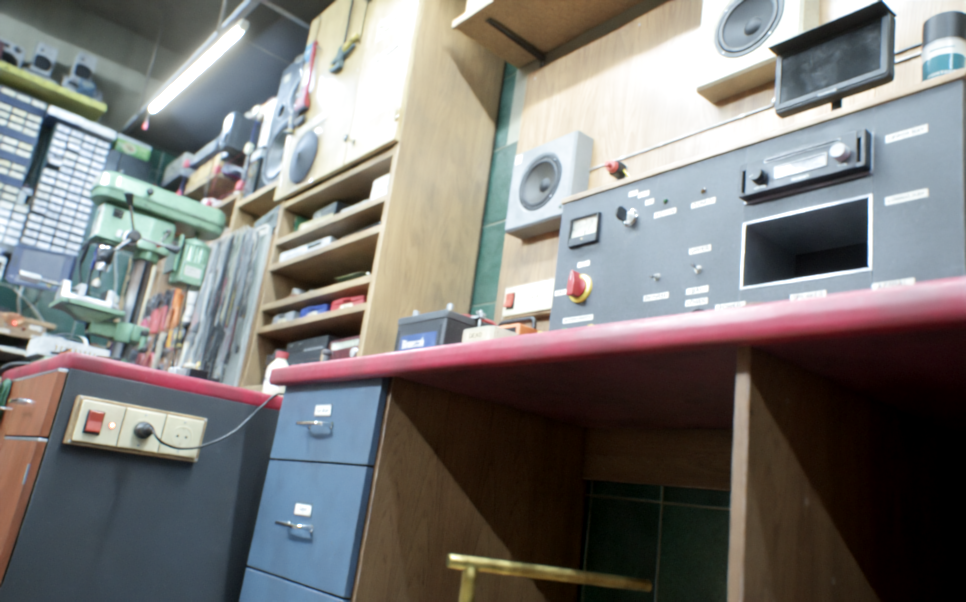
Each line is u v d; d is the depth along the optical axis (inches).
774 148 46.68
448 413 61.04
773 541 34.39
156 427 66.25
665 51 78.03
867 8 46.22
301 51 131.29
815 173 43.14
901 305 28.71
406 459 57.94
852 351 34.04
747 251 46.47
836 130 43.85
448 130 93.74
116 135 173.31
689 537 61.42
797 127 45.68
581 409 61.15
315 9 119.56
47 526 61.55
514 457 65.02
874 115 42.36
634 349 38.12
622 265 53.56
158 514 66.86
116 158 167.19
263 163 125.07
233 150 132.79
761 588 33.32
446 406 61.00
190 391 69.83
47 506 61.70
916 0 58.90
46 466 61.97
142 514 66.05
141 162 169.82
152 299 145.11
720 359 38.75
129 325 91.69
